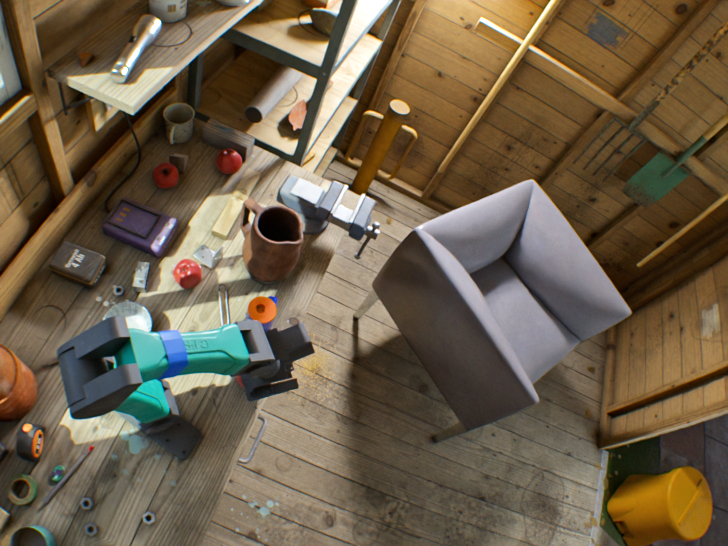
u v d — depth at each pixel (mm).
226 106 1403
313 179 1287
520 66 1793
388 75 2003
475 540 1782
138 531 761
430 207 2578
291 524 1617
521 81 1846
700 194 1901
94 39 749
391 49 1938
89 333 521
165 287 1011
